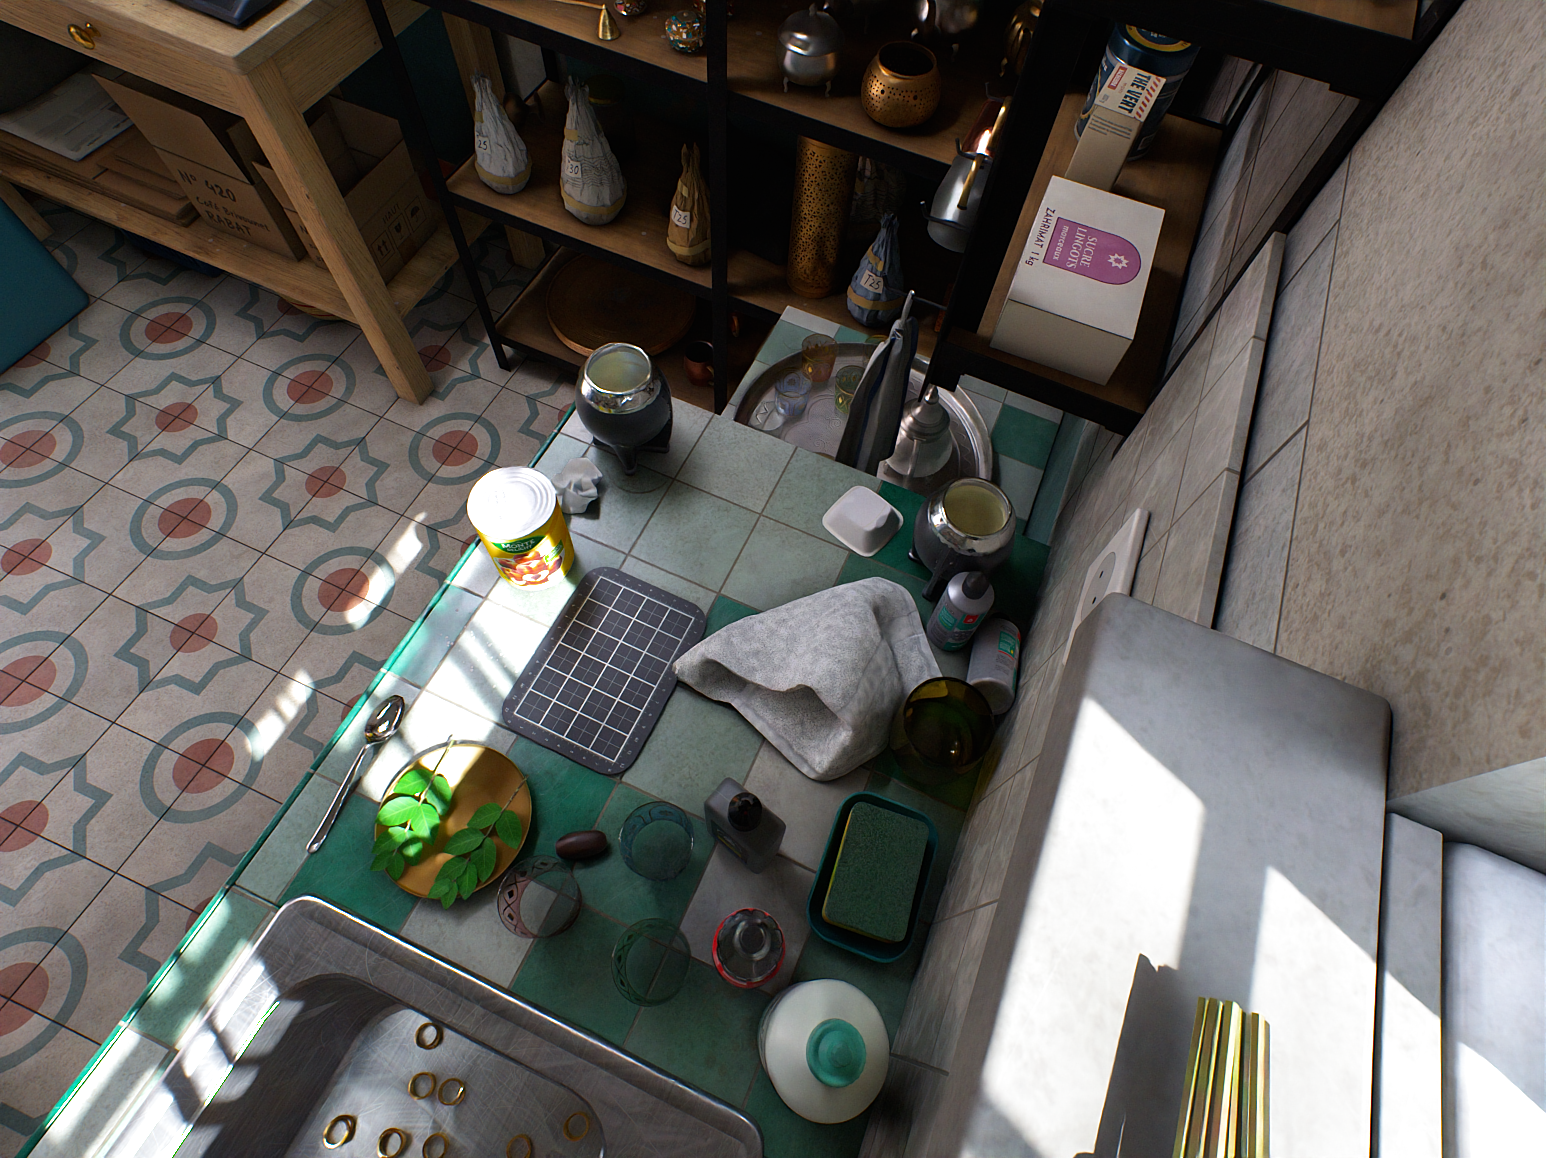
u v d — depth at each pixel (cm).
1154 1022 18.7
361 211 165.3
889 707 72.4
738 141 156.2
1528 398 23.2
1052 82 52.6
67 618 162.5
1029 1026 18.5
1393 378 31.0
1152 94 72.3
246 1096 62.8
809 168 136.3
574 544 81.8
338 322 202.5
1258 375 44.8
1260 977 19.4
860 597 75.1
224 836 145.9
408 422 190.2
